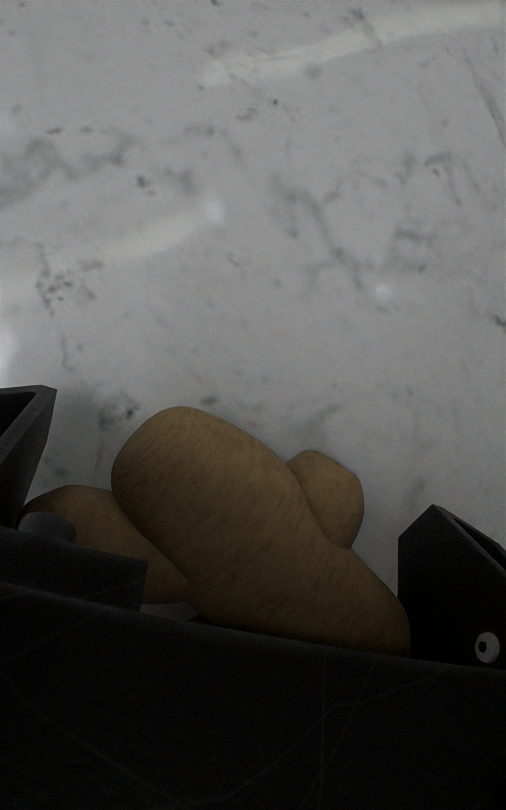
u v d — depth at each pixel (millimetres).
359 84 111
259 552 81
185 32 99
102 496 83
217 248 105
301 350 112
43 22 91
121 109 97
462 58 118
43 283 96
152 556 80
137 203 100
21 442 66
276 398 112
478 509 130
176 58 99
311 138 109
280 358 111
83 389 100
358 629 93
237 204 106
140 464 78
